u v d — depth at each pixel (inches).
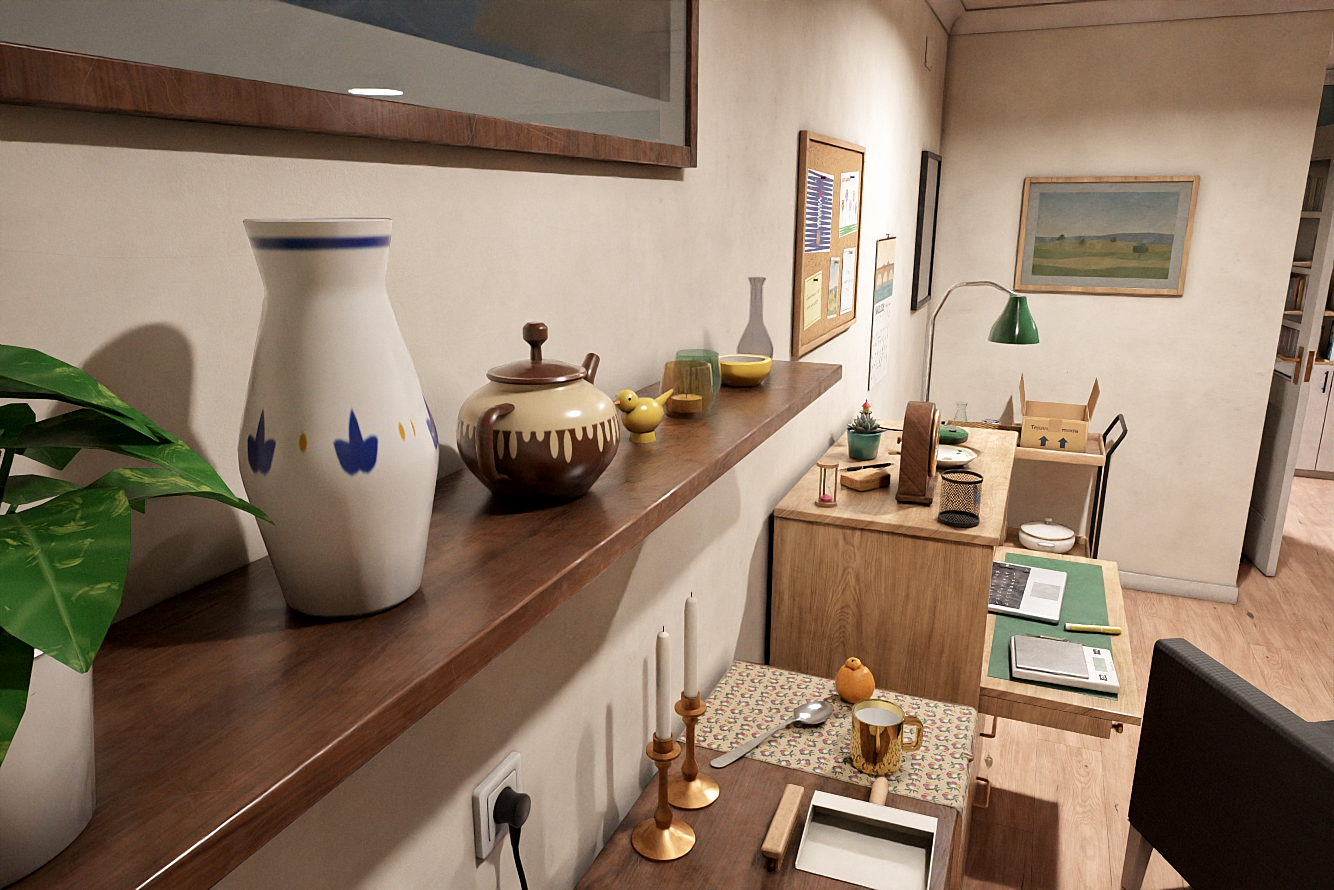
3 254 18.77
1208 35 139.01
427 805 34.83
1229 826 75.99
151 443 14.41
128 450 13.93
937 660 73.46
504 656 39.02
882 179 110.15
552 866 45.39
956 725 60.76
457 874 37.30
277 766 16.20
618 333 46.24
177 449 14.63
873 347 114.76
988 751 114.01
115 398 13.96
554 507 30.01
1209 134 141.94
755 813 52.09
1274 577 167.09
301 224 19.45
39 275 19.48
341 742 17.11
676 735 60.75
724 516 65.64
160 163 21.83
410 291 30.85
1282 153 138.85
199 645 20.64
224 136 23.41
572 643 44.95
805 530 75.33
